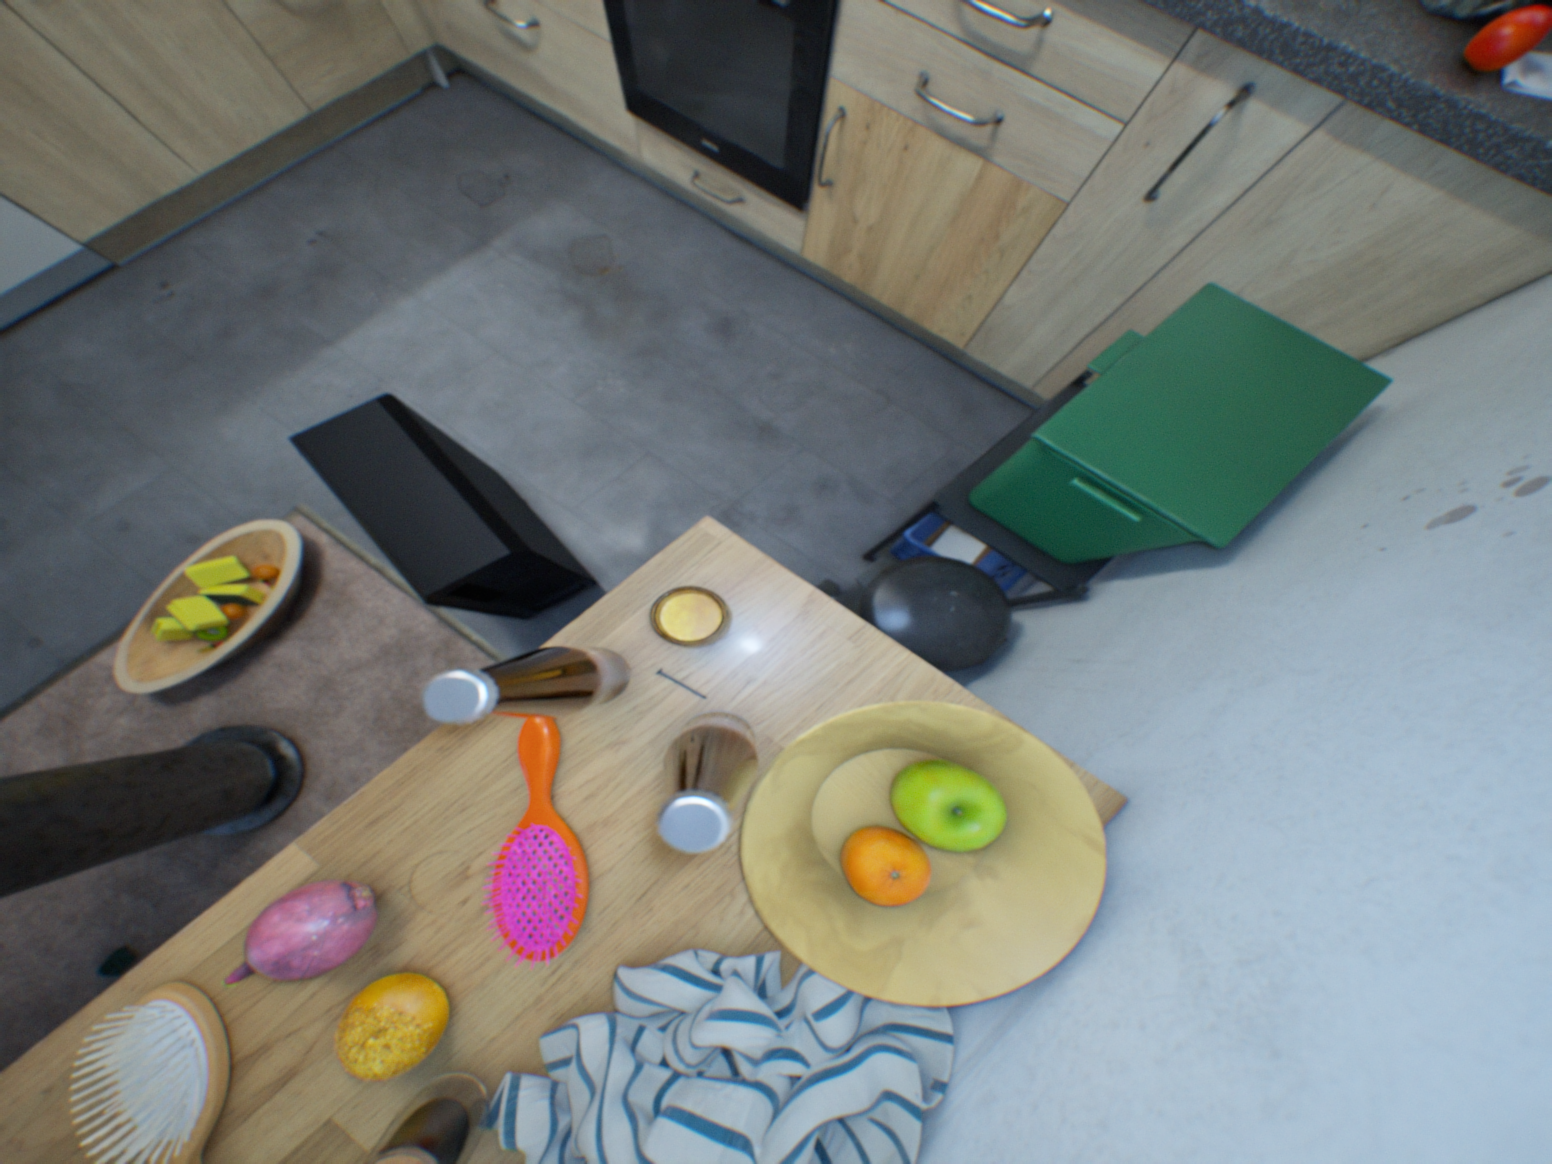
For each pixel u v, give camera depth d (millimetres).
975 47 835
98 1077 366
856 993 372
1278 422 635
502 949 404
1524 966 212
